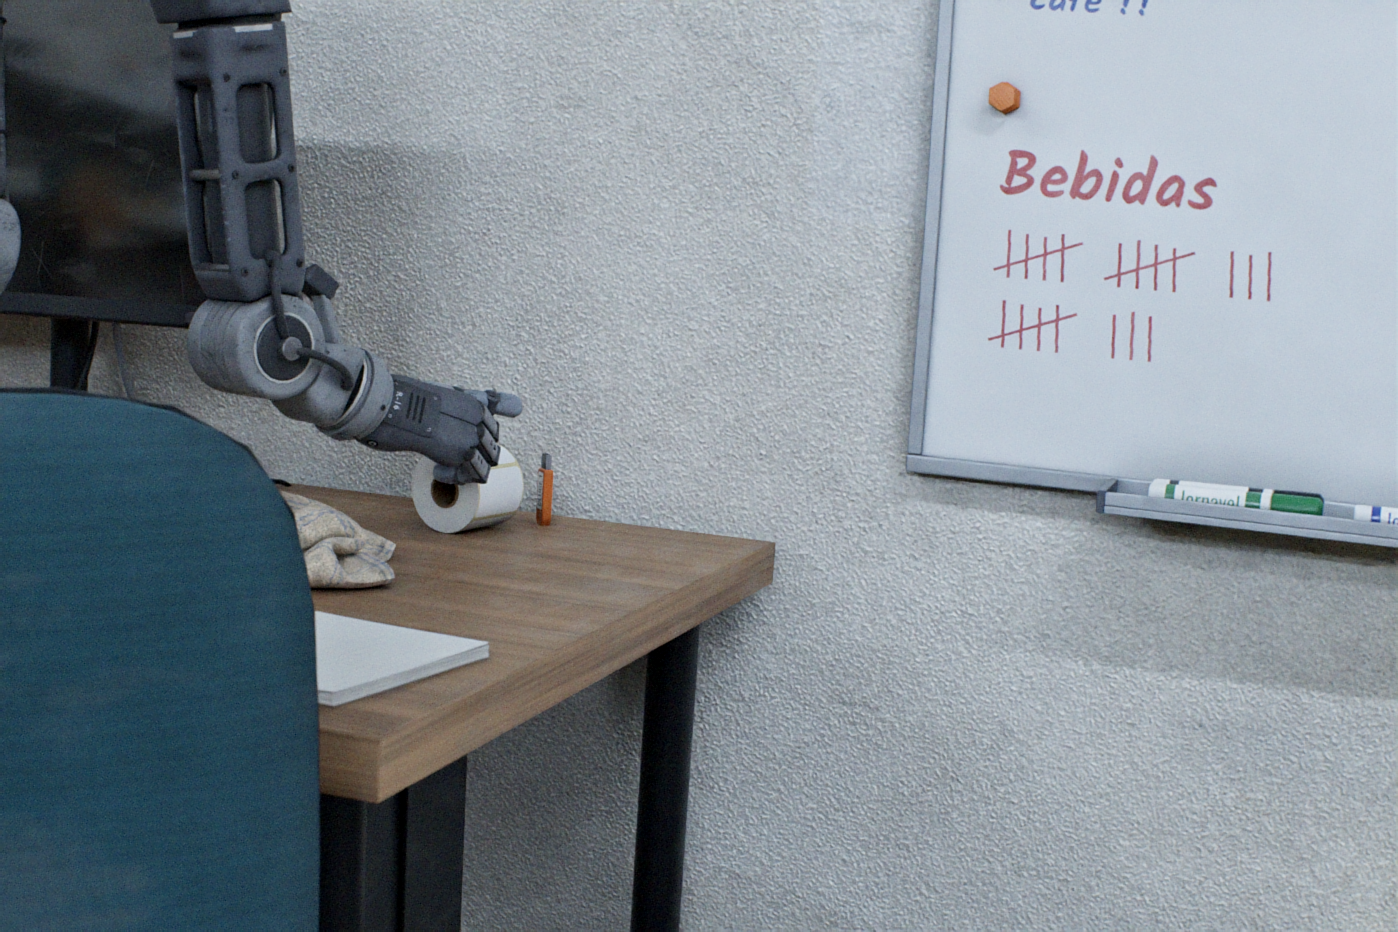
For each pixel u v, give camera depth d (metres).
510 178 1.665
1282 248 1.435
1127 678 1.541
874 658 1.613
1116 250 1.480
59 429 0.821
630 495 1.668
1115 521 1.527
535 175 1.657
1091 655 1.549
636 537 1.578
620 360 1.654
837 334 1.585
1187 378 1.475
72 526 0.816
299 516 1.353
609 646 1.267
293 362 1.315
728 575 1.488
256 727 0.878
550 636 1.220
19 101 1.613
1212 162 1.444
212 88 1.258
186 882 0.863
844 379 1.589
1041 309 1.507
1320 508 1.391
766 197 1.589
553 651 1.183
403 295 1.716
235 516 0.866
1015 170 1.498
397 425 1.398
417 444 1.410
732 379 1.622
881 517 1.594
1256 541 1.491
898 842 1.628
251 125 1.284
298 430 1.772
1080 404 1.507
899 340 1.568
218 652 0.860
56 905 0.830
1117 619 1.538
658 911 1.594
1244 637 1.504
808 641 1.631
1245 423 1.464
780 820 1.662
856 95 1.551
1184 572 1.514
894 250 1.559
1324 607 1.479
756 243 1.598
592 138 1.634
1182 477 1.487
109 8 1.575
